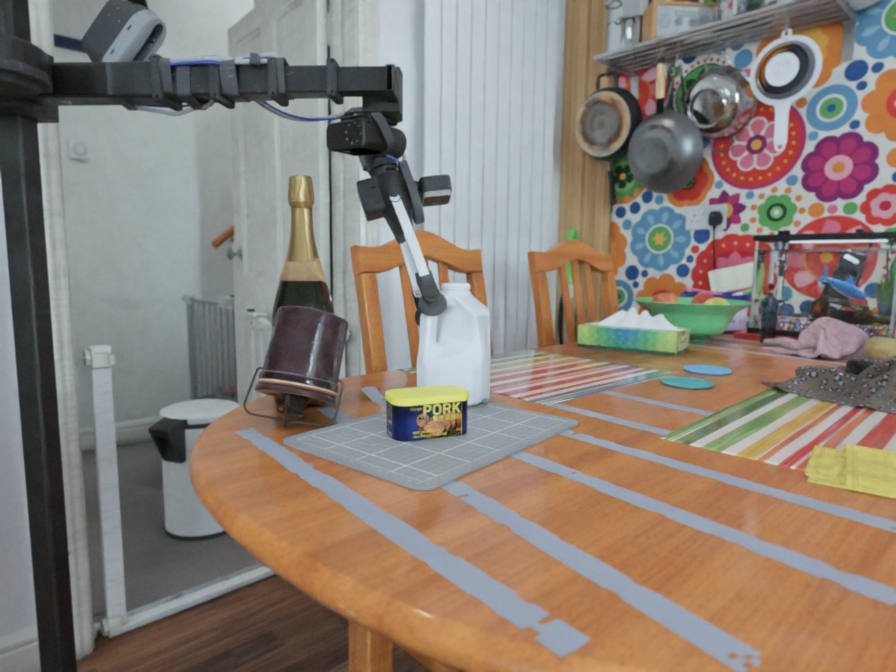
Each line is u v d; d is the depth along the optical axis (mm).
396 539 425
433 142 1912
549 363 1174
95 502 2275
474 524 451
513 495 508
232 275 3309
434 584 367
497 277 2194
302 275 788
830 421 759
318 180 1900
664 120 1954
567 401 856
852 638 318
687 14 1980
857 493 521
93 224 2811
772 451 634
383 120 811
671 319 1499
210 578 1742
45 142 1246
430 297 775
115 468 1435
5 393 1253
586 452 626
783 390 934
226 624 1523
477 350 792
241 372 2555
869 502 502
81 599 1383
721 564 395
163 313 3071
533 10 2191
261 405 813
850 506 493
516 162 2207
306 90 761
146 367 3039
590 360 1216
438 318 832
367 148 808
